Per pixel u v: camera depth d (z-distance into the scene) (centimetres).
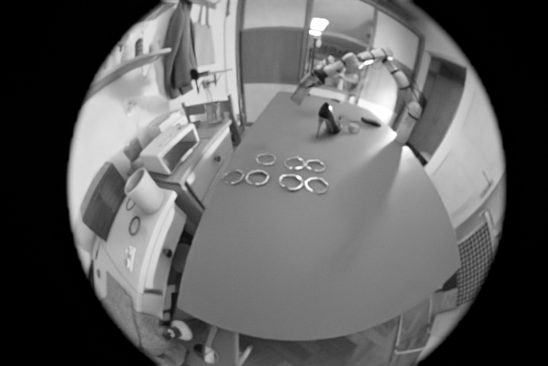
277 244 26.6
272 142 51.1
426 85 145.7
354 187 38.8
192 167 35.4
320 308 18.0
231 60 100.2
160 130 37.7
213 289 18.5
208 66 71.5
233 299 18.0
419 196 38.7
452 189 54.7
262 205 32.5
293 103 91.0
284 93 115.7
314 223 30.3
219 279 20.2
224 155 58.1
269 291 20.1
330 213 32.4
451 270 14.7
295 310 17.8
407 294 16.5
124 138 26.4
